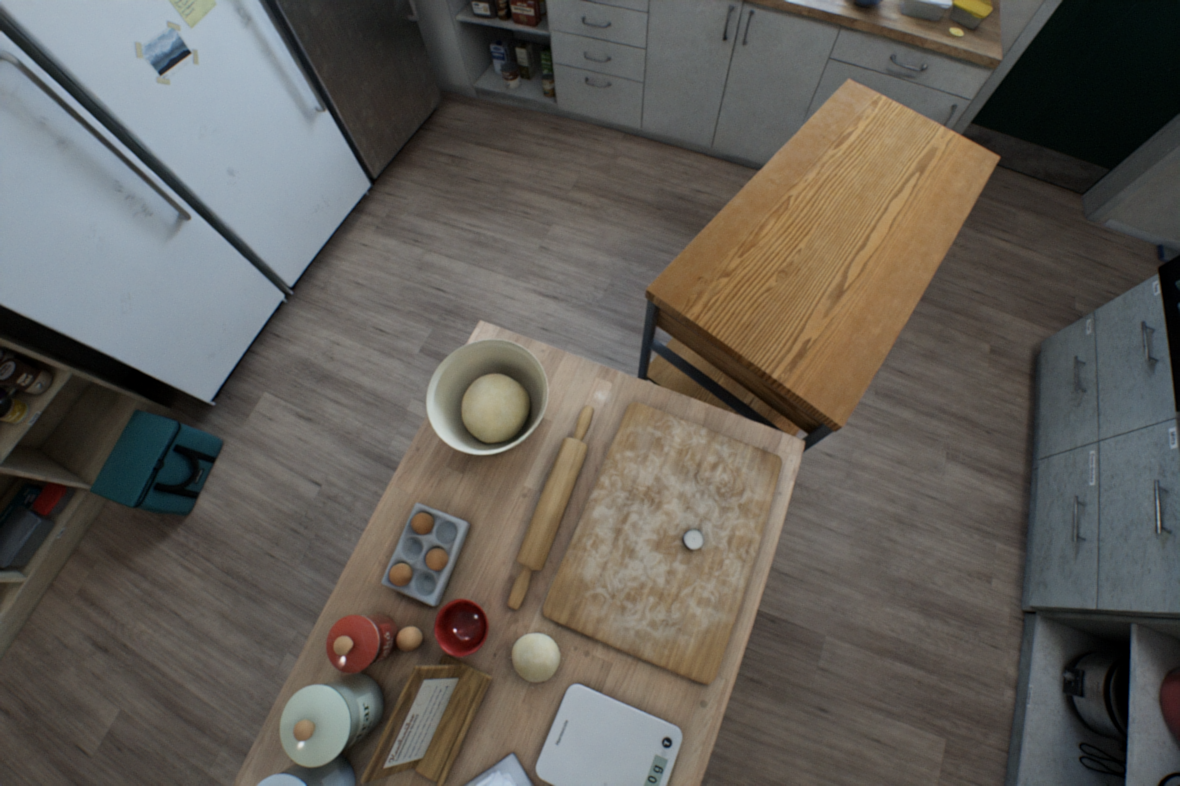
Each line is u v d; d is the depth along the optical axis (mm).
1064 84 2007
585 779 736
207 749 1490
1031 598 1519
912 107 1793
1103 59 1856
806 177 1149
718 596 847
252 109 1608
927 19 1591
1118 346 1514
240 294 1860
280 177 1834
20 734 1496
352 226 2390
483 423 922
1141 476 1279
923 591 1653
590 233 2319
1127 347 1475
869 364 946
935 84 1679
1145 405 1342
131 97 1248
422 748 748
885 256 1052
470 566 894
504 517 930
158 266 1505
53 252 1207
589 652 831
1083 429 1556
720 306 1005
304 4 1624
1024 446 1855
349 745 698
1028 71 2031
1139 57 1790
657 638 822
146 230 1427
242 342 1952
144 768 1462
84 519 1767
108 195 1288
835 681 1551
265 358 2099
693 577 862
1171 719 1061
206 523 1806
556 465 920
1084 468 1497
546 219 2361
